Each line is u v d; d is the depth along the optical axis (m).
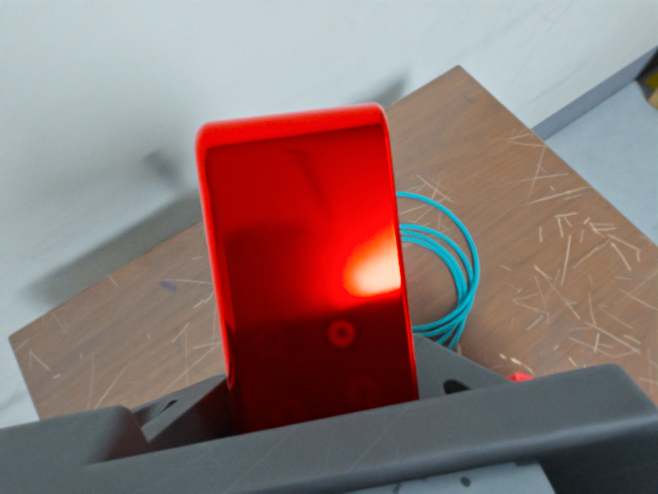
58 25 0.278
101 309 0.360
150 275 0.369
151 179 0.424
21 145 0.324
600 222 0.364
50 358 0.347
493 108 0.412
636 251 0.353
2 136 0.311
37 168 0.345
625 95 1.084
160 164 0.416
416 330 0.336
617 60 0.933
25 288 0.438
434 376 0.088
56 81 0.303
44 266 0.430
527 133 0.400
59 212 0.391
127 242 0.474
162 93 0.359
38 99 0.306
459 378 0.086
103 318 0.357
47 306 0.478
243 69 0.387
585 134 1.049
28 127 0.317
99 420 0.057
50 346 0.351
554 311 0.339
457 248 0.358
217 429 0.087
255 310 0.076
